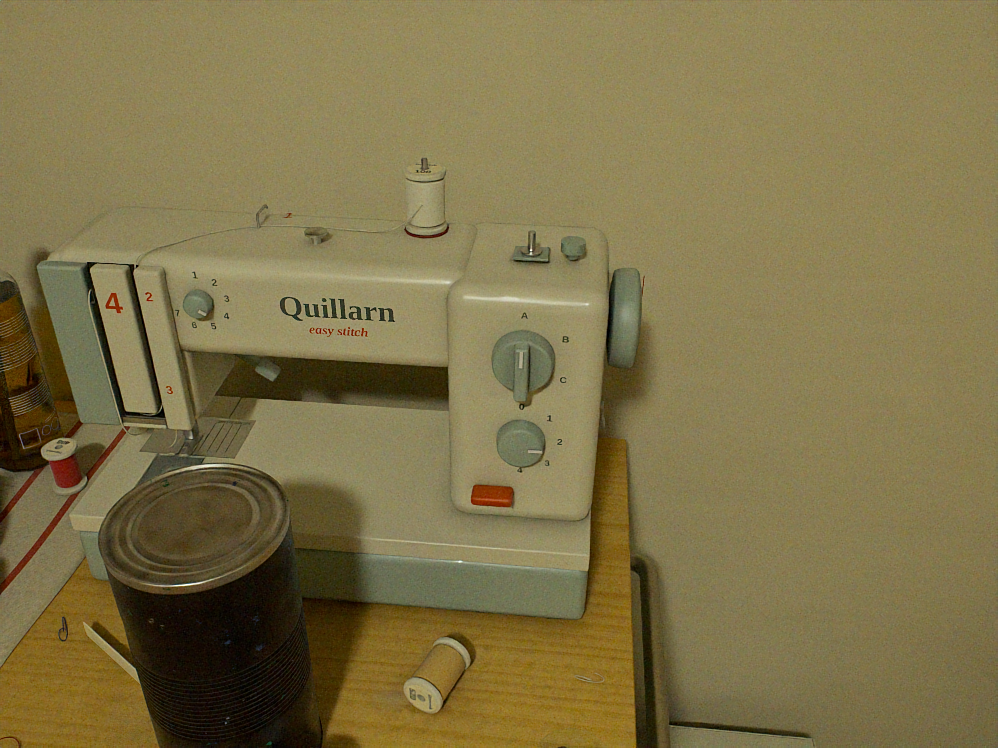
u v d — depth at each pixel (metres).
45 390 0.824
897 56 0.715
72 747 0.597
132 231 0.637
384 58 0.756
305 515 0.678
